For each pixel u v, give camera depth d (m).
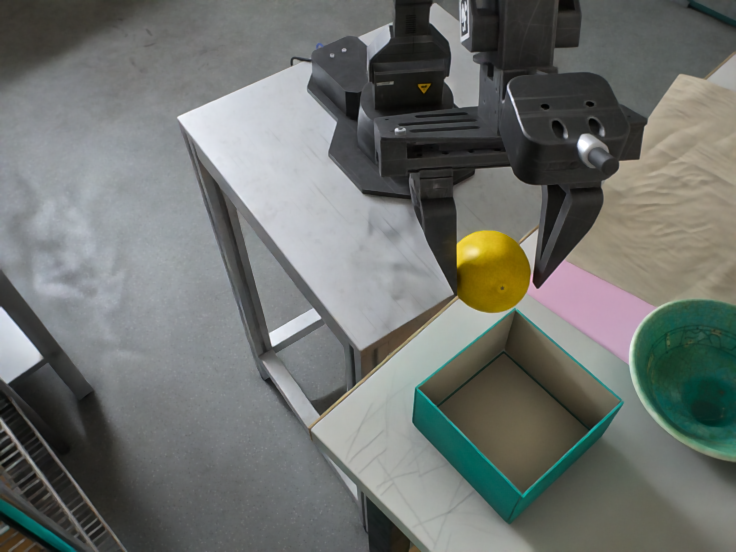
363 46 1.030
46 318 1.797
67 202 2.018
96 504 1.525
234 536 1.483
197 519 1.504
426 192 0.403
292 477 1.553
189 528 1.493
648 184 0.826
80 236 1.947
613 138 0.294
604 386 0.596
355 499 1.394
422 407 0.610
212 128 1.014
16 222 1.979
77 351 1.741
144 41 2.432
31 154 2.130
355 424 0.662
